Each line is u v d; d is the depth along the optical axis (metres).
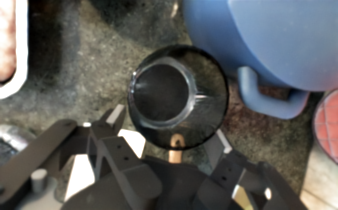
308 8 0.119
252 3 0.118
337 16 0.124
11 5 0.144
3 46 0.146
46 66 0.182
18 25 0.136
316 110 0.266
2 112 0.177
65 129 0.094
